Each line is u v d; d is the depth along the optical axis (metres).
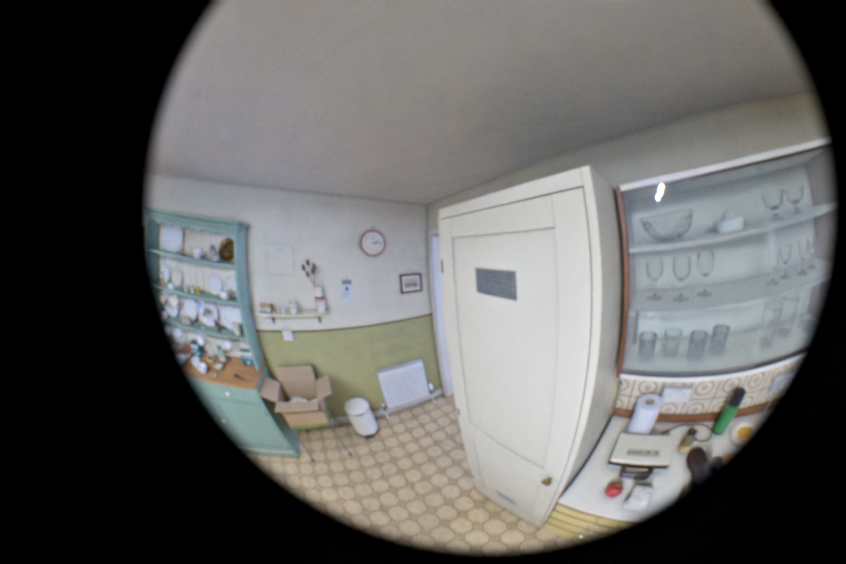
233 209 0.681
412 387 1.410
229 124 0.269
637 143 0.701
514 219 0.490
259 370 0.425
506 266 0.504
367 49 0.310
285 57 0.218
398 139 0.753
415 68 0.408
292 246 1.074
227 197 0.636
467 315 0.606
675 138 0.567
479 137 0.807
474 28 0.312
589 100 0.554
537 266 0.436
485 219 0.568
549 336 0.386
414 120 0.639
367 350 1.313
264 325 0.704
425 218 2.057
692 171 0.353
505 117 0.671
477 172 1.235
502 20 0.294
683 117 0.528
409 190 1.530
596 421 0.322
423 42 0.333
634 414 0.393
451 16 0.276
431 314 1.880
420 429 1.036
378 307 1.514
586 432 0.260
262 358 0.543
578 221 0.368
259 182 0.842
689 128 0.514
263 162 0.626
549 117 0.670
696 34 0.180
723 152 0.402
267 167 0.691
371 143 0.746
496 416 0.452
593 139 0.825
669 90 0.417
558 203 0.405
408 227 1.900
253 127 0.369
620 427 0.419
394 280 1.689
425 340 1.752
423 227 2.022
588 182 0.359
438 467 0.604
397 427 0.996
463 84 0.493
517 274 0.476
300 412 0.432
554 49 0.368
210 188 0.485
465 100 0.565
